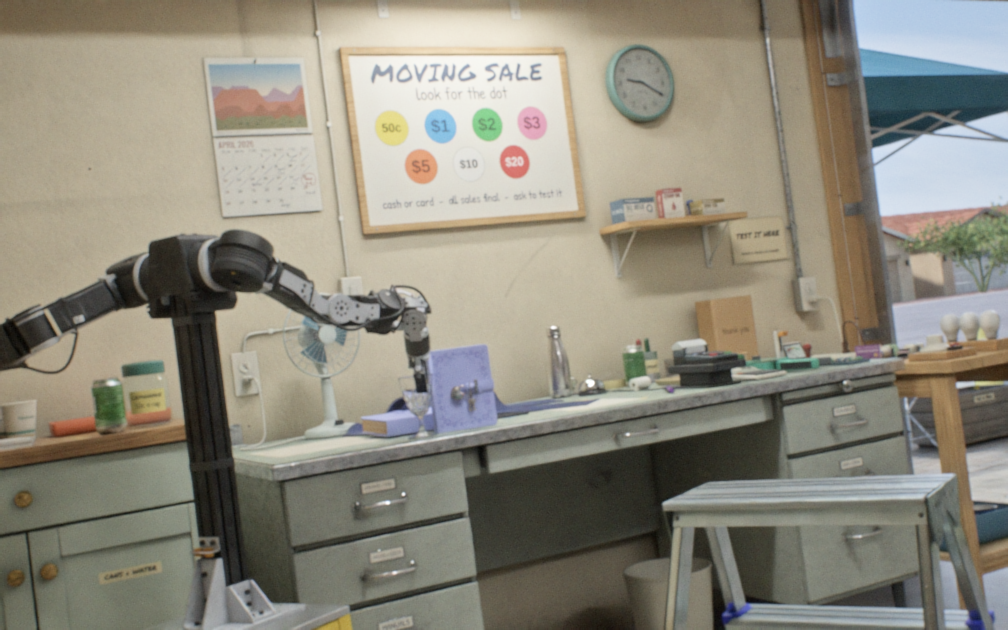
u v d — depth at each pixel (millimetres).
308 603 2386
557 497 3399
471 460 2618
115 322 2940
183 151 3051
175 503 2549
